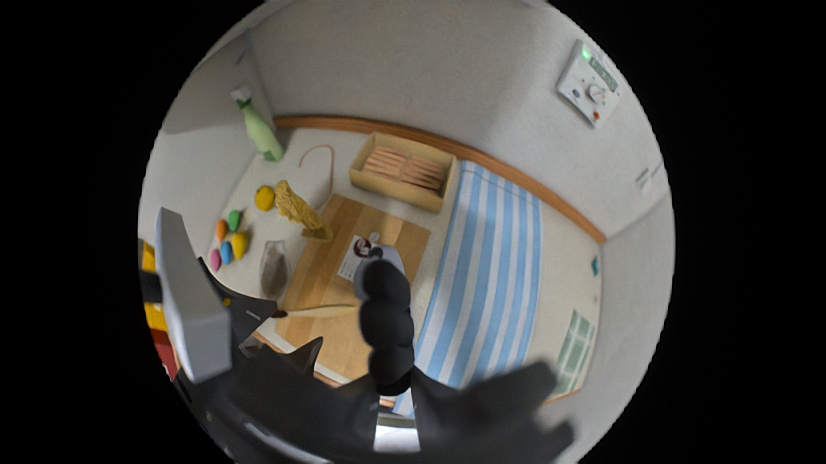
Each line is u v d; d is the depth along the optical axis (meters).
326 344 0.270
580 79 0.081
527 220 0.376
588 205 0.324
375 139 0.375
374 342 0.068
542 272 0.343
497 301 0.315
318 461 0.192
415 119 0.358
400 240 0.336
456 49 0.176
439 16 0.117
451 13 0.104
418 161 0.375
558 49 0.068
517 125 0.272
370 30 0.161
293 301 0.286
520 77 0.174
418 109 0.330
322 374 0.254
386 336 0.067
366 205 0.352
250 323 0.124
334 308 0.287
